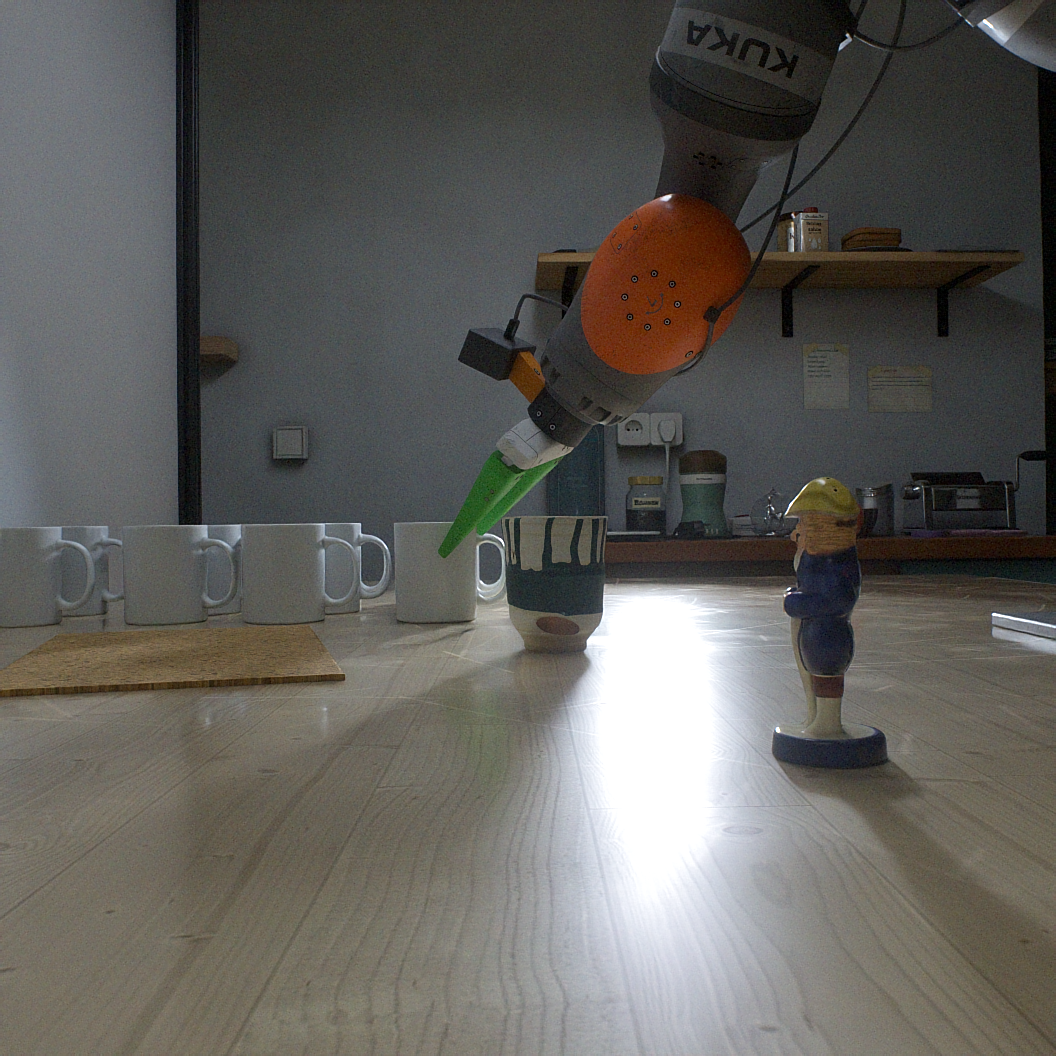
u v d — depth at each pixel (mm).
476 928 242
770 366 2319
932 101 2321
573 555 738
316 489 2305
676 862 288
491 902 259
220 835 317
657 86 808
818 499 403
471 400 2309
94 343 1347
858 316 2321
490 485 912
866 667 657
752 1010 199
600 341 862
